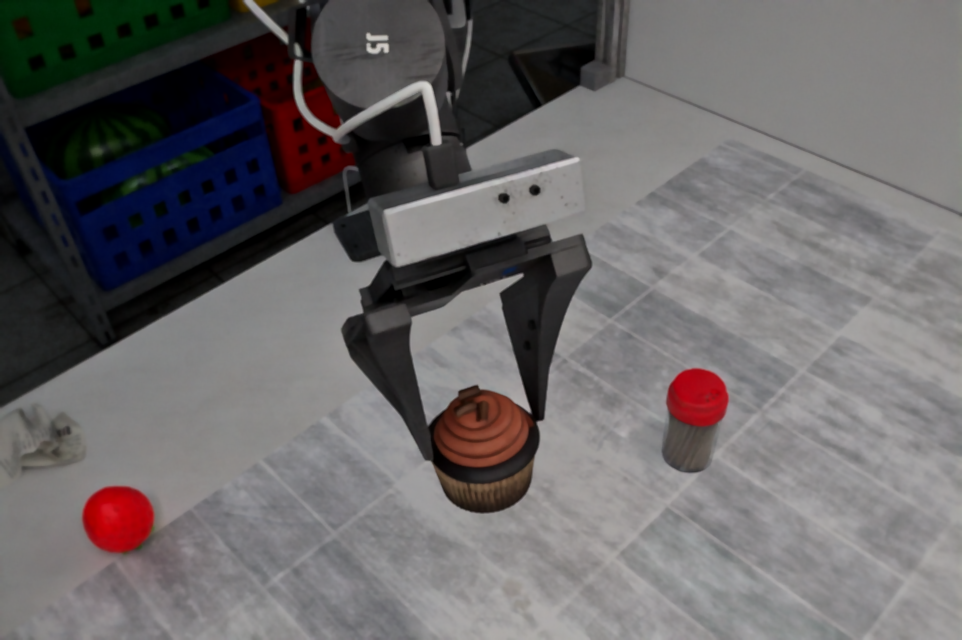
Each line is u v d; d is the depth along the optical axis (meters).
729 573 0.642
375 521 0.686
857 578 0.635
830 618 0.613
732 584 0.635
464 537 0.673
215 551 0.672
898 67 0.911
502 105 2.557
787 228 0.934
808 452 0.719
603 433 0.741
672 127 1.091
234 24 1.717
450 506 0.694
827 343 0.808
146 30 1.628
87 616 0.636
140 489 0.718
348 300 0.878
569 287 0.444
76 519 0.699
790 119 1.037
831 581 0.634
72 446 0.751
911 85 0.911
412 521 0.685
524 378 0.508
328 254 0.933
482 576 0.648
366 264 0.918
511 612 0.626
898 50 0.902
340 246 0.942
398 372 0.440
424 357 0.815
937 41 0.869
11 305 1.991
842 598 0.624
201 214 1.875
